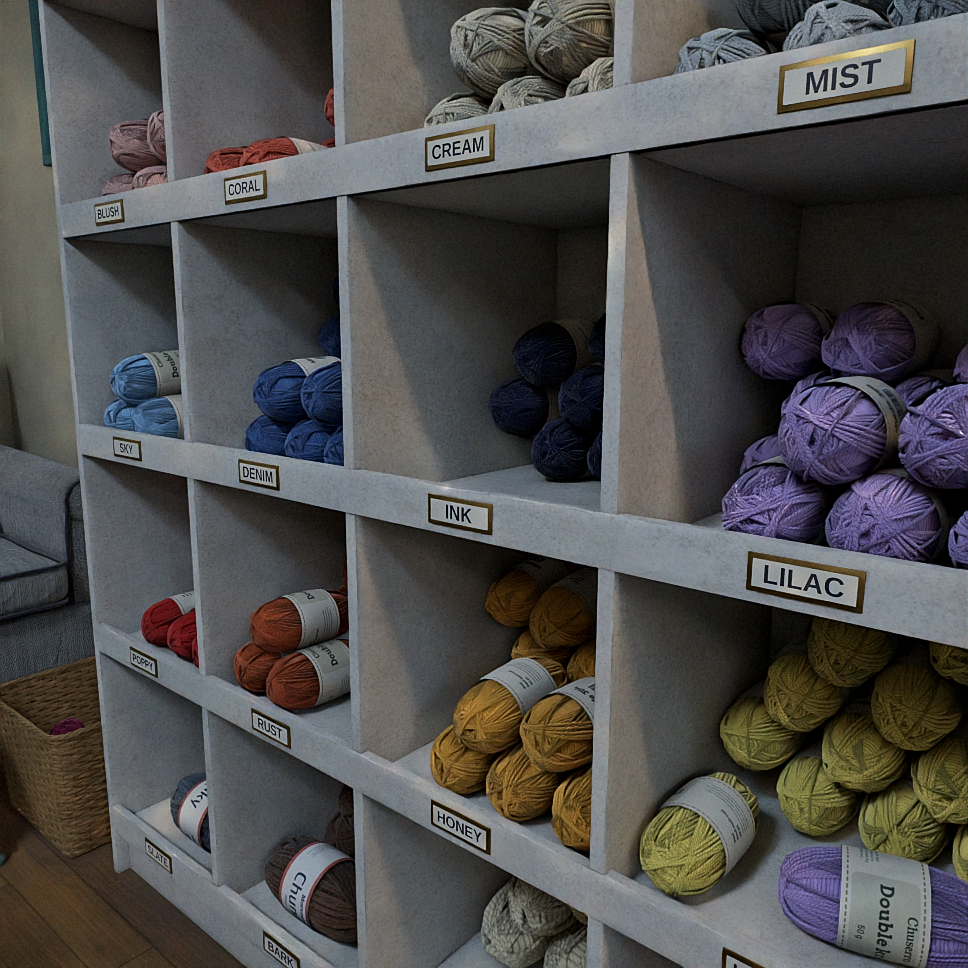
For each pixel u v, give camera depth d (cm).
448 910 105.5
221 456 99.5
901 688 71.2
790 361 73.9
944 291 78.7
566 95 65.7
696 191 68.0
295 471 90.3
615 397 63.1
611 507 64.7
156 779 140.8
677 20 62.5
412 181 73.2
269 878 113.8
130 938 123.1
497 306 98.5
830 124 51.3
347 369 82.7
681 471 72.2
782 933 67.7
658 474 69.0
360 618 87.4
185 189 96.6
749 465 77.2
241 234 105.9
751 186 73.6
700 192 68.6
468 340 95.2
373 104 80.4
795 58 51.1
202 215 95.0
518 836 75.9
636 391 64.5
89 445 122.2
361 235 81.3
